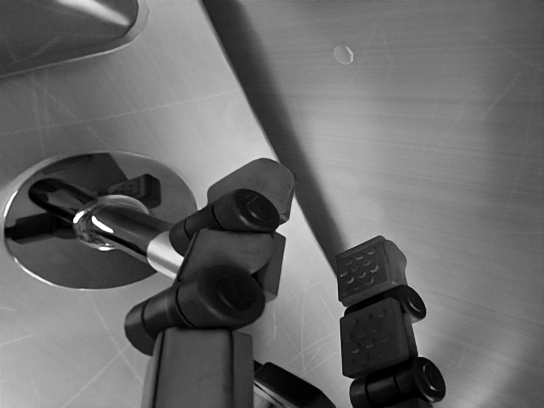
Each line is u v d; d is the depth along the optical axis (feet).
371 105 0.517
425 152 0.520
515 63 0.385
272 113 0.638
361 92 0.512
